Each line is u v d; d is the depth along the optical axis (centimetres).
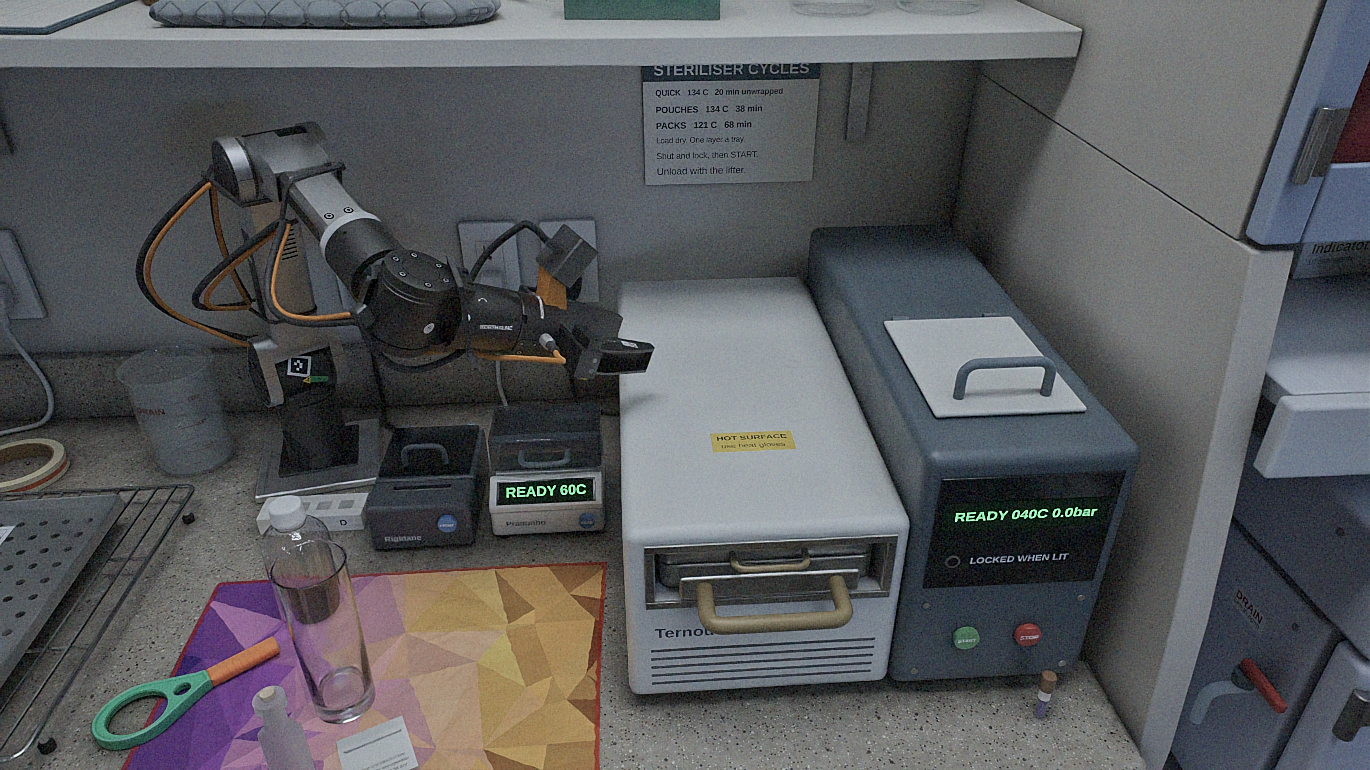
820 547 76.5
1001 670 83.7
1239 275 65.4
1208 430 69.4
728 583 75.6
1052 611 80.2
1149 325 76.5
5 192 109.9
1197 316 70.2
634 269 121.1
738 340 100.1
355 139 109.7
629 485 78.1
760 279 113.6
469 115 109.3
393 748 79.3
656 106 110.0
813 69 109.2
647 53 83.2
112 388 121.7
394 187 113.0
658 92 109.1
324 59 81.4
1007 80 102.4
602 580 97.3
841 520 74.3
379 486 101.1
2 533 98.6
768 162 114.6
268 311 100.2
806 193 117.5
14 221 111.8
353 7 83.3
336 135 109.3
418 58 81.9
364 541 102.7
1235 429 68.9
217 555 100.8
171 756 79.3
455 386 125.6
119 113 106.3
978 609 79.4
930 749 80.0
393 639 90.3
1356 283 82.7
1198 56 69.2
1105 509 74.3
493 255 117.4
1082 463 72.0
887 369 82.3
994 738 81.0
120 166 109.3
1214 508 71.3
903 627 80.3
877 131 114.1
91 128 106.9
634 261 120.5
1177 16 71.6
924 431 73.7
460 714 82.7
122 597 91.3
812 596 77.4
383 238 77.3
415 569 98.9
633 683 81.7
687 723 82.1
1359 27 56.4
